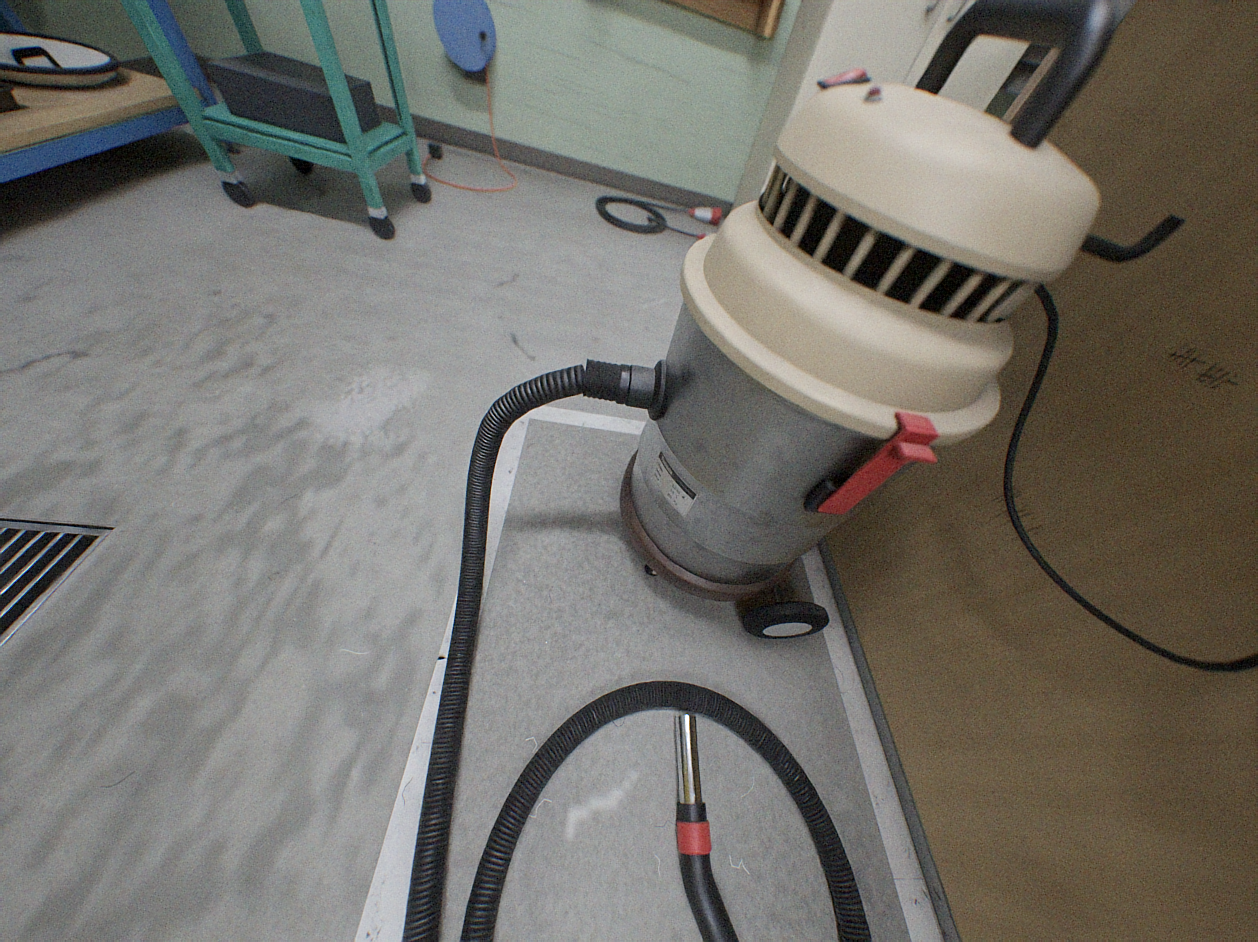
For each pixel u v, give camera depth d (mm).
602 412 979
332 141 1079
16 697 461
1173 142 388
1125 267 413
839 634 751
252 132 1032
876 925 509
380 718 523
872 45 1344
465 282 1191
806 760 607
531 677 592
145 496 625
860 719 663
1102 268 432
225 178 1107
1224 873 312
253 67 1008
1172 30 398
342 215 1266
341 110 982
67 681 478
